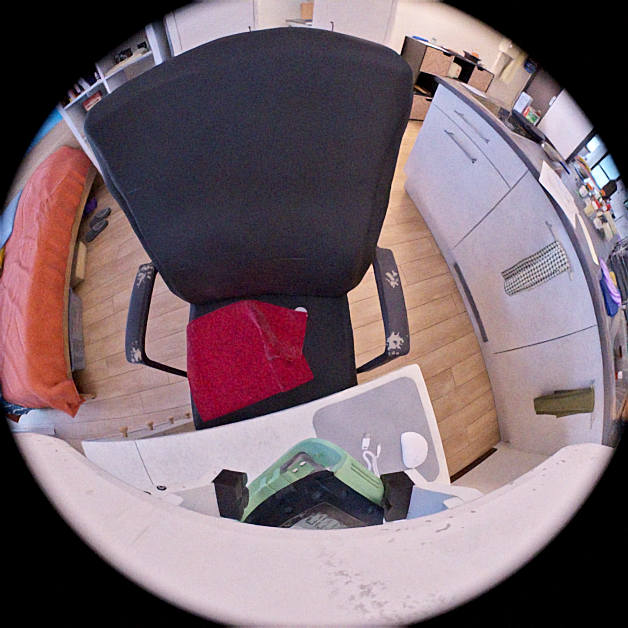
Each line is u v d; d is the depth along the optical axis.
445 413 1.117
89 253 1.255
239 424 0.402
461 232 1.063
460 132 0.755
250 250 0.486
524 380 0.827
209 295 0.638
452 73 1.120
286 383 0.646
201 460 0.375
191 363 0.652
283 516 0.056
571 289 0.500
